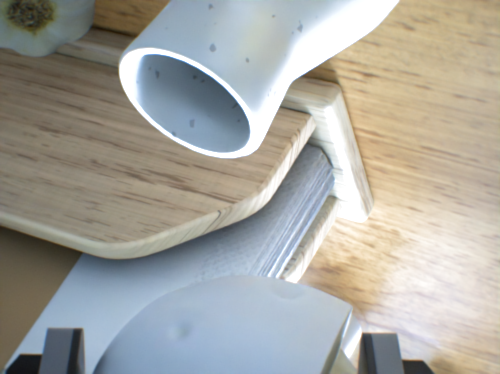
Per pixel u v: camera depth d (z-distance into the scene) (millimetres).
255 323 264
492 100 460
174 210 483
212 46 312
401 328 609
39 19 500
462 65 454
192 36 313
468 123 476
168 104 341
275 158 487
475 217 517
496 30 433
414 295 582
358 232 565
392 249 563
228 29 316
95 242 483
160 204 486
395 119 494
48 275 503
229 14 318
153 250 482
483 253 533
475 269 544
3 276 507
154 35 317
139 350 268
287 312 267
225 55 312
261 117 318
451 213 523
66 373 266
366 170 528
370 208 537
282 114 499
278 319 265
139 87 335
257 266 485
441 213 526
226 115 341
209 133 339
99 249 483
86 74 537
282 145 490
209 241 495
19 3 493
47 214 496
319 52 335
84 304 491
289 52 326
